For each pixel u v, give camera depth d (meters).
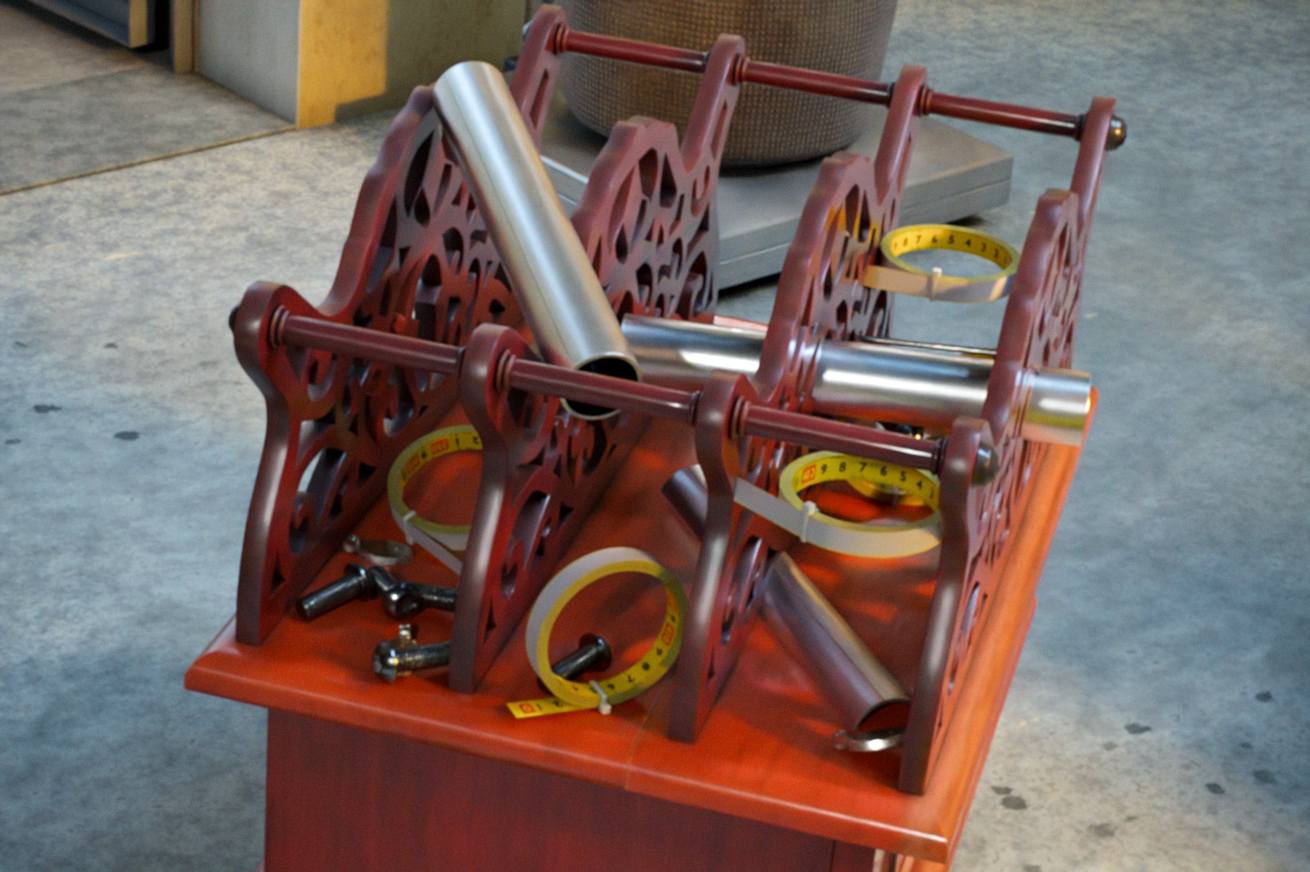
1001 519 1.459
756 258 2.628
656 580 1.505
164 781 1.900
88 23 3.133
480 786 1.416
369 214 1.467
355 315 1.480
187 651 2.046
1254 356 2.624
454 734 1.380
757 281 2.697
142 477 2.272
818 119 2.698
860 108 2.739
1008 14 3.458
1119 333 2.649
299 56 2.925
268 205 2.778
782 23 2.627
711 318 1.788
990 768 1.983
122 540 2.181
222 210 2.759
